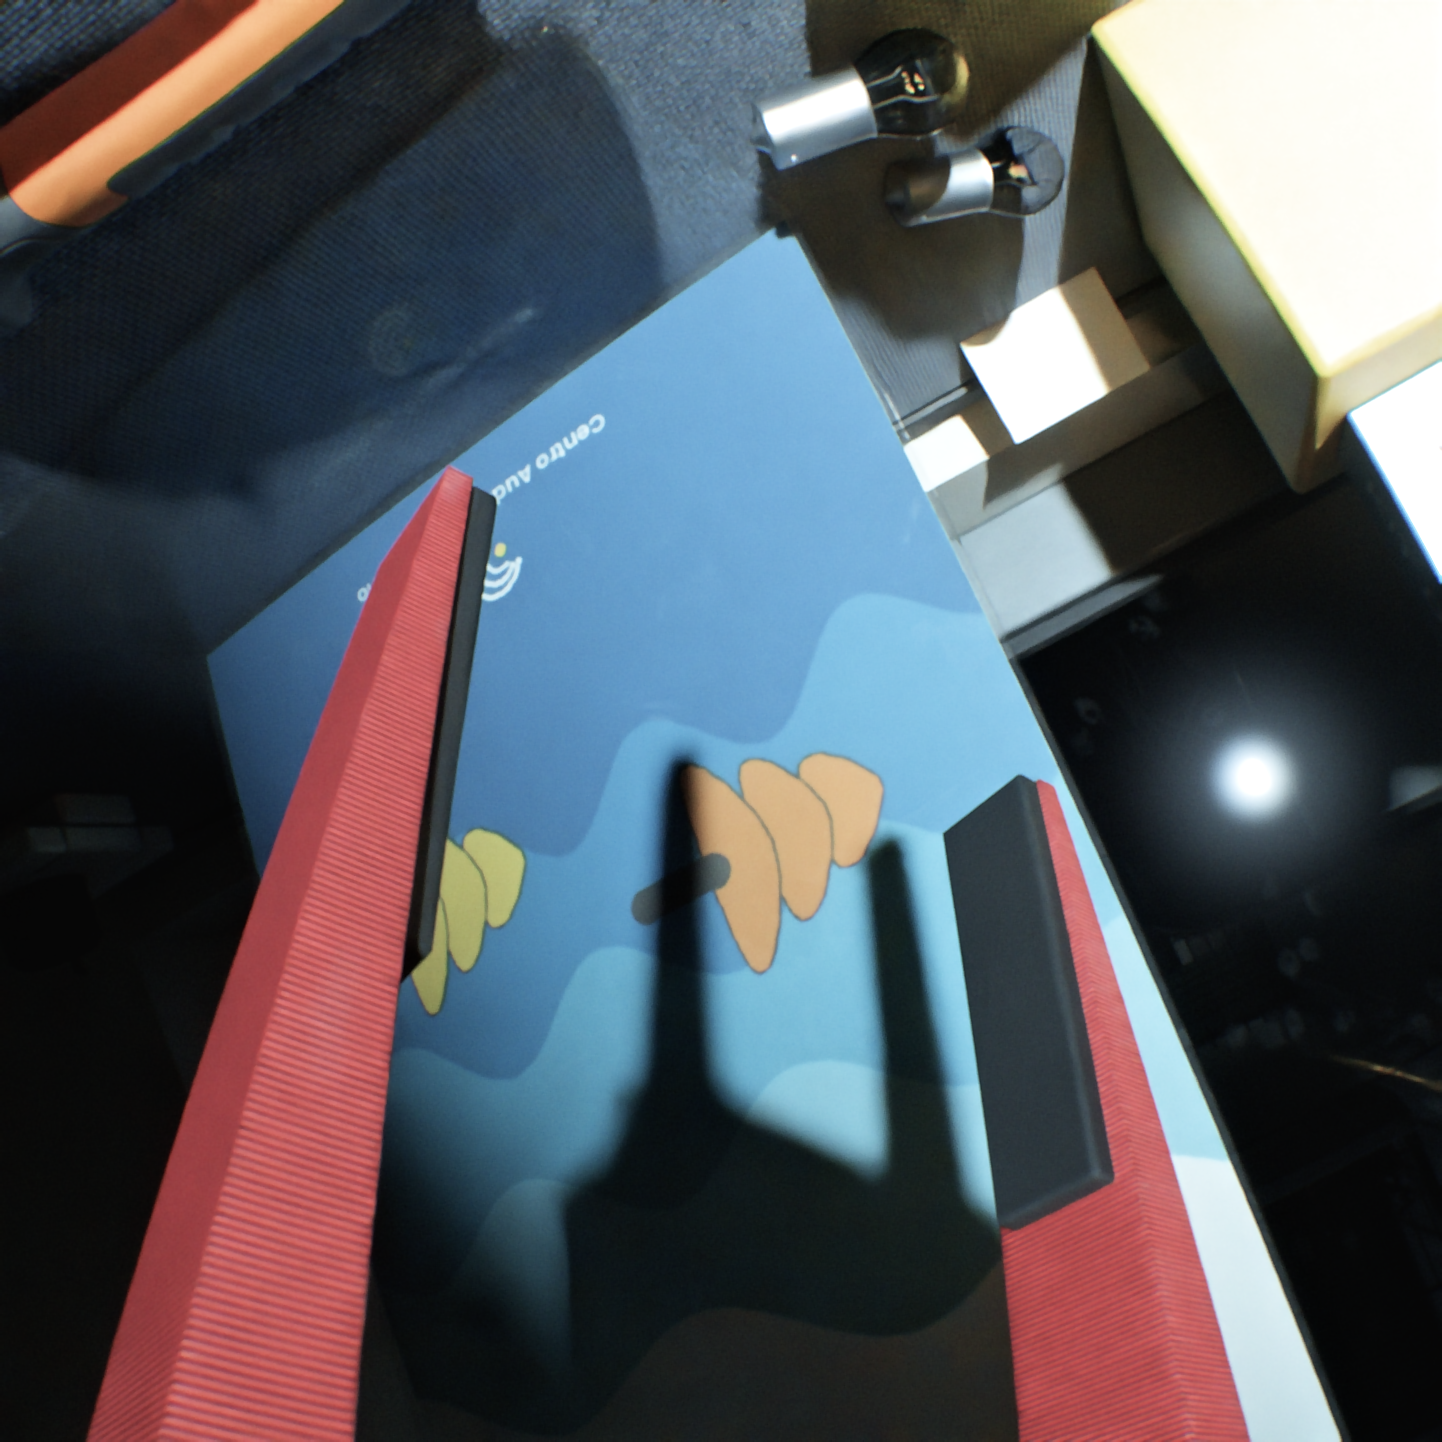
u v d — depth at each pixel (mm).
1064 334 439
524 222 272
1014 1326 80
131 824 515
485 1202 315
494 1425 306
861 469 292
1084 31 289
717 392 312
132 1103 608
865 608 287
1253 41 271
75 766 431
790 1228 276
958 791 271
